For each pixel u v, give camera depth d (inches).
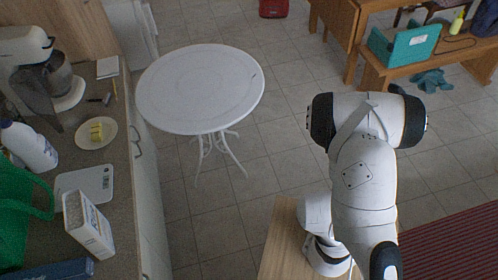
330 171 32.09
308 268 44.94
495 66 102.52
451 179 87.94
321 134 24.90
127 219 47.13
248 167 93.82
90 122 57.91
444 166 90.43
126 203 48.67
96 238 39.62
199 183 91.58
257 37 129.40
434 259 75.71
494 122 98.45
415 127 23.60
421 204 84.19
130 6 102.06
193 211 86.63
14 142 46.73
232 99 68.99
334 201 23.85
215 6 144.35
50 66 61.97
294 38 127.77
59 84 57.58
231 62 76.04
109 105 60.98
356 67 116.09
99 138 55.12
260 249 79.68
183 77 73.90
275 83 113.46
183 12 142.94
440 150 93.60
